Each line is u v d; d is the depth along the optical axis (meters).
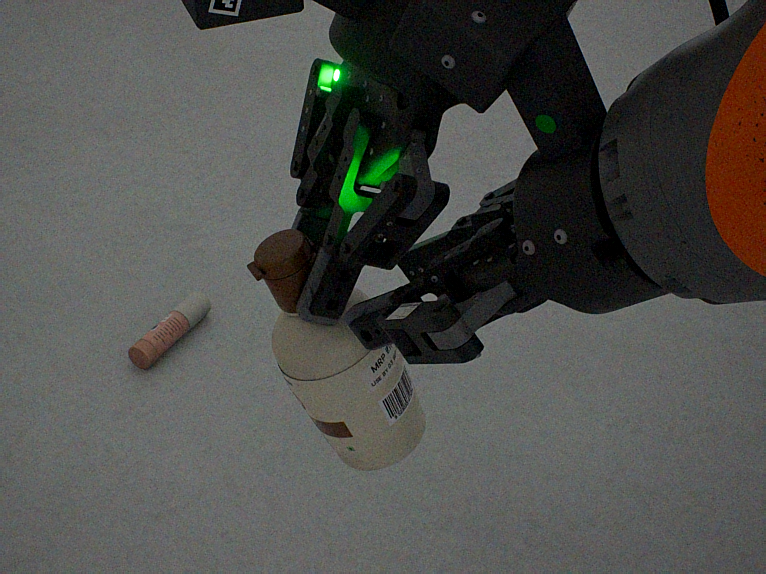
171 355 1.105
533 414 1.074
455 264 0.748
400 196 0.759
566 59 0.685
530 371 1.104
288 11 0.731
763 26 0.594
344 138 0.800
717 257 0.631
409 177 0.761
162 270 1.169
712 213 0.617
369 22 0.764
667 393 1.092
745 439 1.063
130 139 1.285
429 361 0.742
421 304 0.735
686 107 0.621
